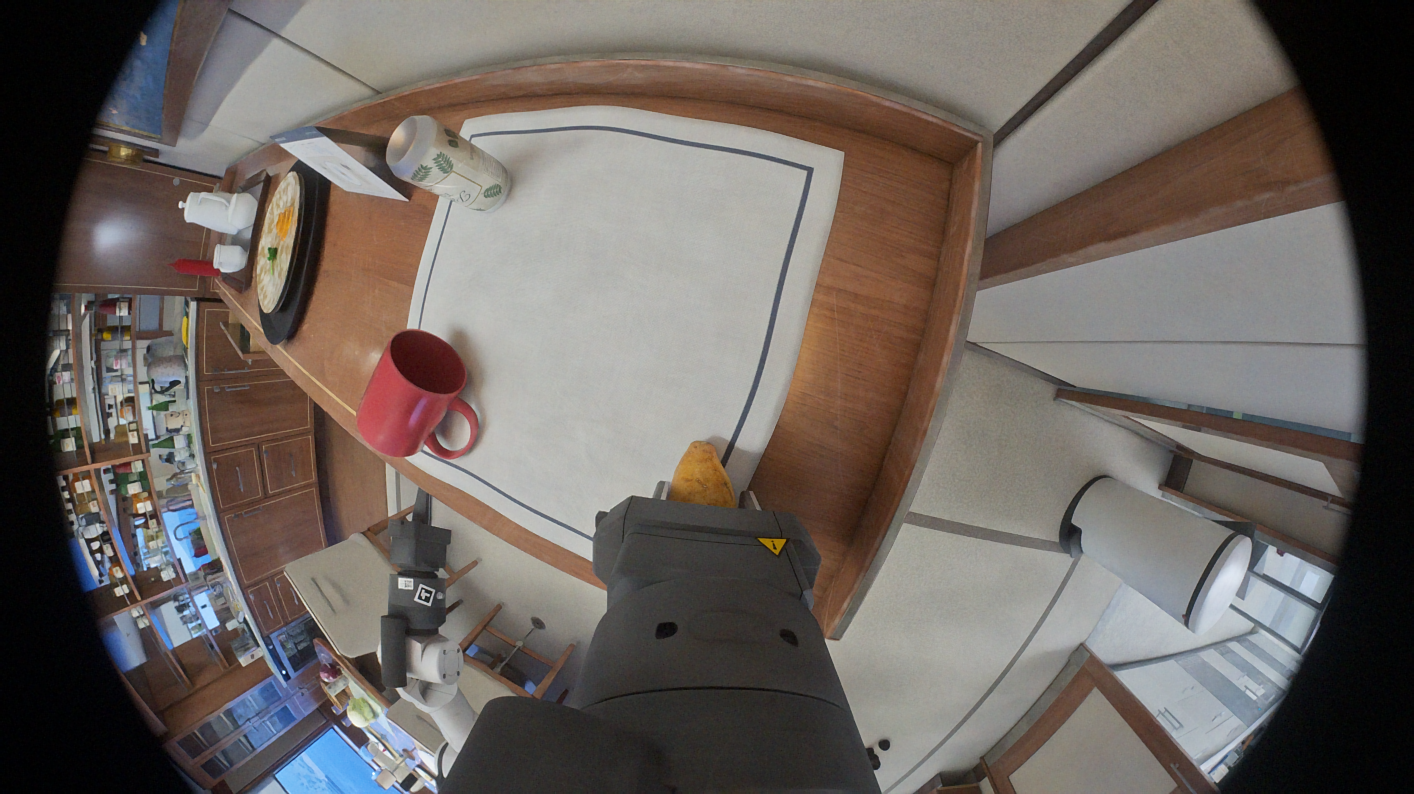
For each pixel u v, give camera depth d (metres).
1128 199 0.125
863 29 0.143
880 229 0.230
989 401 1.001
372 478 1.513
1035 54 0.100
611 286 0.264
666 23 0.178
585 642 1.329
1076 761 0.530
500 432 0.291
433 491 0.316
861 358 0.239
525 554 1.335
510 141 0.272
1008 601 1.012
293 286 0.358
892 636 1.104
